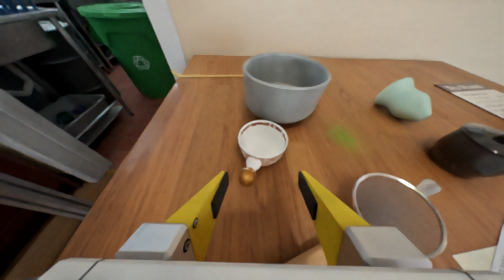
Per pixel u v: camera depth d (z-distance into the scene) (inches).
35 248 30.89
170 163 6.71
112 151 48.63
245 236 4.92
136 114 61.96
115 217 5.13
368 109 10.45
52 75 50.46
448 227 5.39
